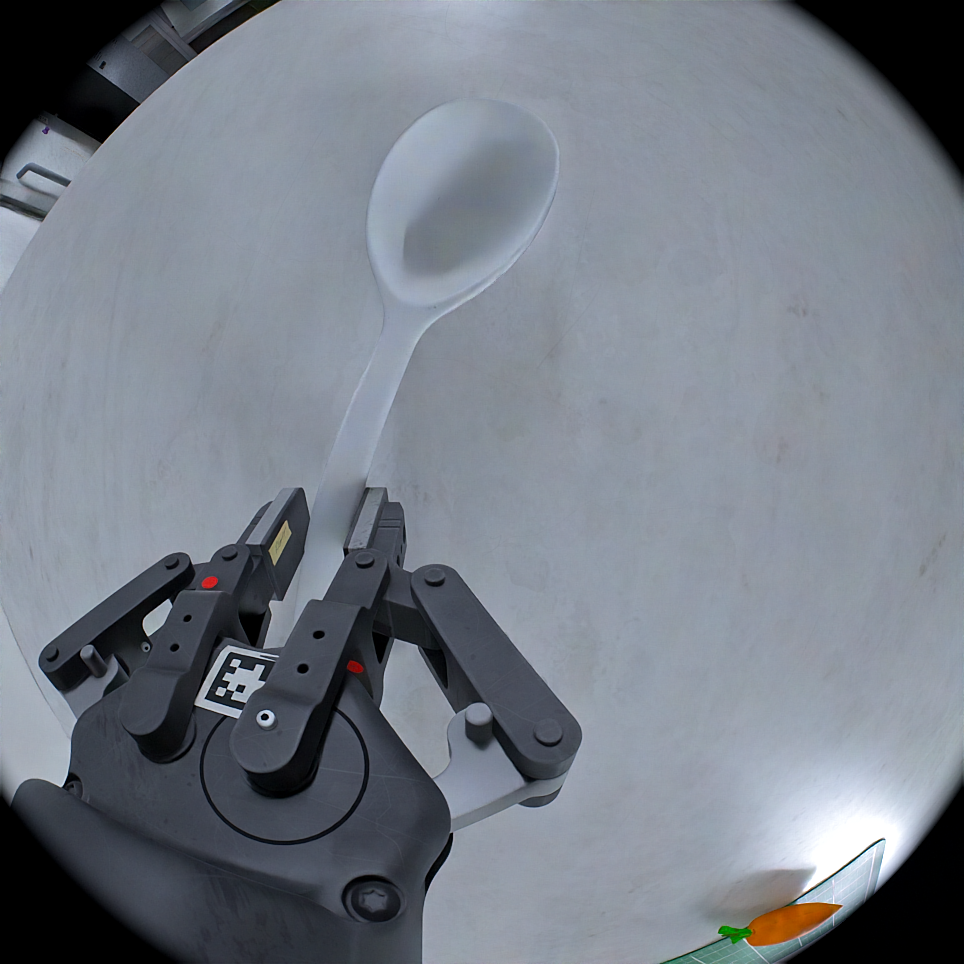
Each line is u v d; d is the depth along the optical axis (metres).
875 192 0.122
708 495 0.148
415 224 0.144
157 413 0.166
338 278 0.153
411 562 0.160
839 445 0.140
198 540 0.168
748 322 0.141
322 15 0.140
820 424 0.140
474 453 0.154
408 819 0.052
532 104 0.139
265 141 0.151
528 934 0.178
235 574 0.100
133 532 0.173
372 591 0.098
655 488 0.150
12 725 0.153
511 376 0.151
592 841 0.165
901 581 0.140
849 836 0.152
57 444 0.177
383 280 0.136
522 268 0.147
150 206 0.159
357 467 0.136
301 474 0.161
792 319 0.138
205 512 0.167
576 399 0.150
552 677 0.159
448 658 0.086
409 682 0.164
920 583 0.138
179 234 0.158
